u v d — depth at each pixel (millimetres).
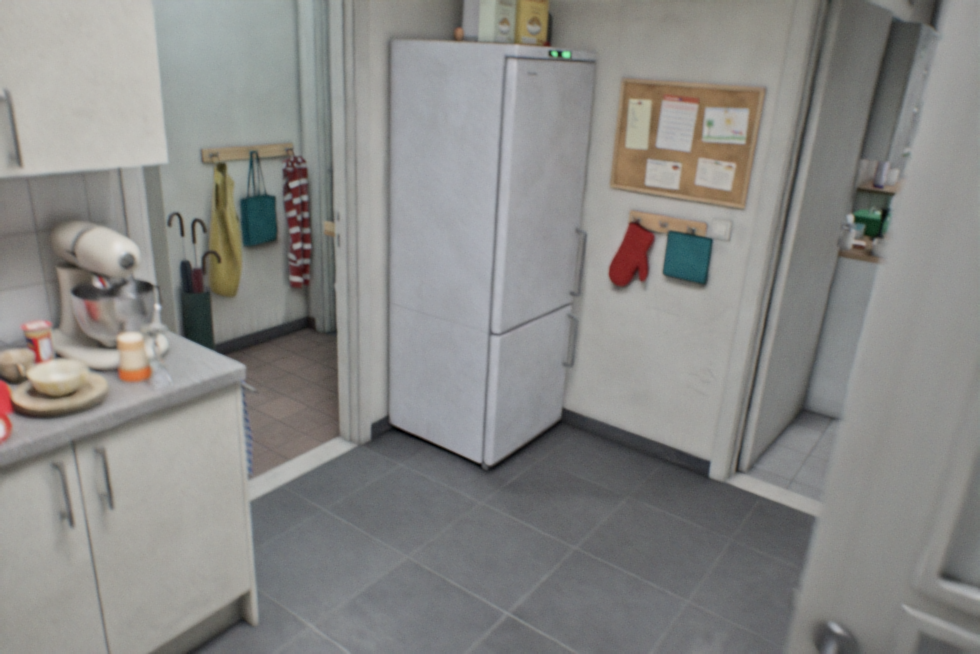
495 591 2502
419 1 2995
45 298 2086
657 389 3331
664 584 2582
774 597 2548
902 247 775
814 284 3424
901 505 843
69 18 1664
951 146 727
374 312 3246
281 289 4504
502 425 3160
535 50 2668
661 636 2346
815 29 2607
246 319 4345
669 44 2901
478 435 3170
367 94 2876
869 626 903
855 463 862
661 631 2366
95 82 1744
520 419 3280
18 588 1644
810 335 3641
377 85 2923
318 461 3226
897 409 819
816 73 2730
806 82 2681
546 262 3117
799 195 2875
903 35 3288
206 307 3910
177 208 3808
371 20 2814
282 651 2206
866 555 882
